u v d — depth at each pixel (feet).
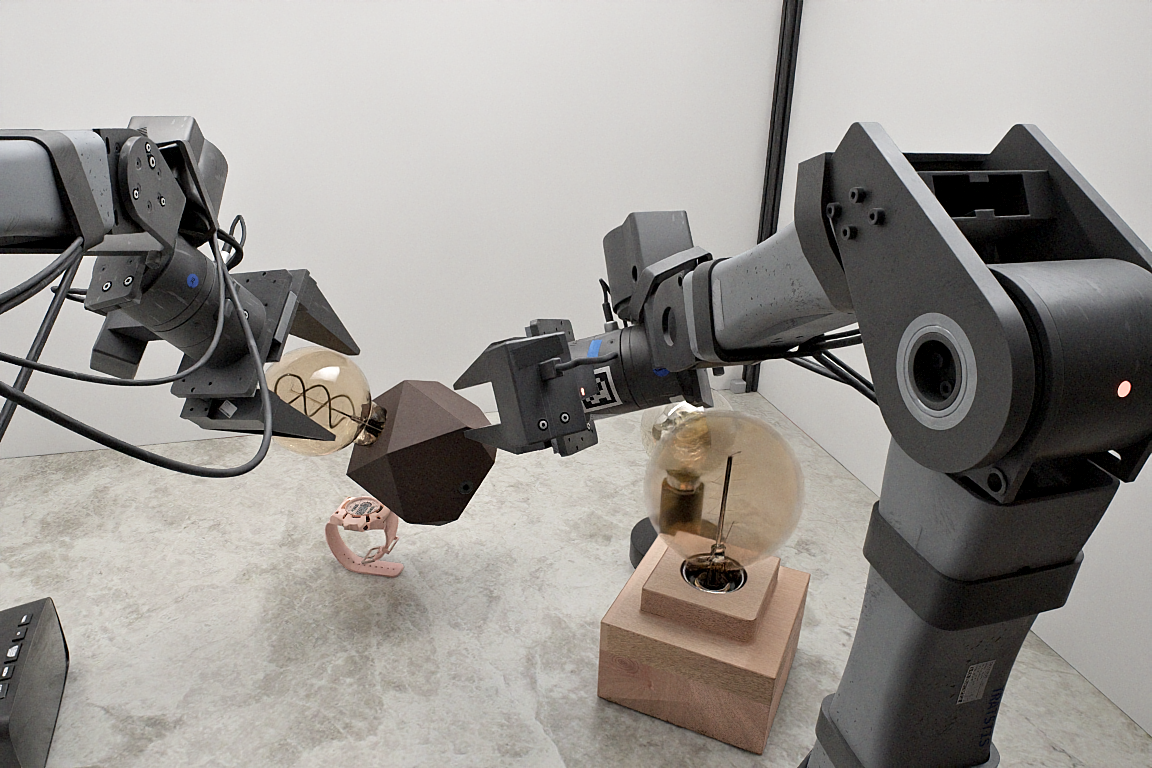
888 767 1.038
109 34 2.825
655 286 1.855
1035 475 0.946
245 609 2.495
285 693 2.179
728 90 3.510
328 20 2.996
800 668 2.308
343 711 2.127
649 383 1.832
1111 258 0.855
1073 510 0.849
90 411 3.344
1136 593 2.088
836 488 3.246
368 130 3.192
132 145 1.371
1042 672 2.295
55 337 3.189
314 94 3.087
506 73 3.242
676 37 3.359
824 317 1.145
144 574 2.640
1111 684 2.184
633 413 3.858
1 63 2.769
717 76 3.472
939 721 1.029
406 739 2.047
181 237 1.667
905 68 2.795
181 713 2.101
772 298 1.189
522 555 2.792
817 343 1.448
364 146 3.213
